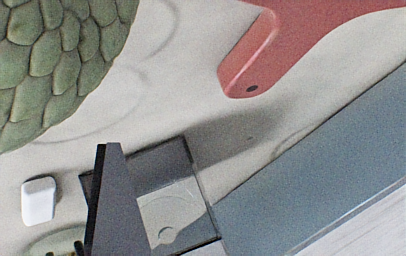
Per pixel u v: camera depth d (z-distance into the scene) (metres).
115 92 0.518
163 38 0.483
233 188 0.738
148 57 0.495
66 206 0.647
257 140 0.662
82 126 0.542
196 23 0.481
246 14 0.491
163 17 0.464
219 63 0.531
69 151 0.567
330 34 0.548
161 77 0.522
